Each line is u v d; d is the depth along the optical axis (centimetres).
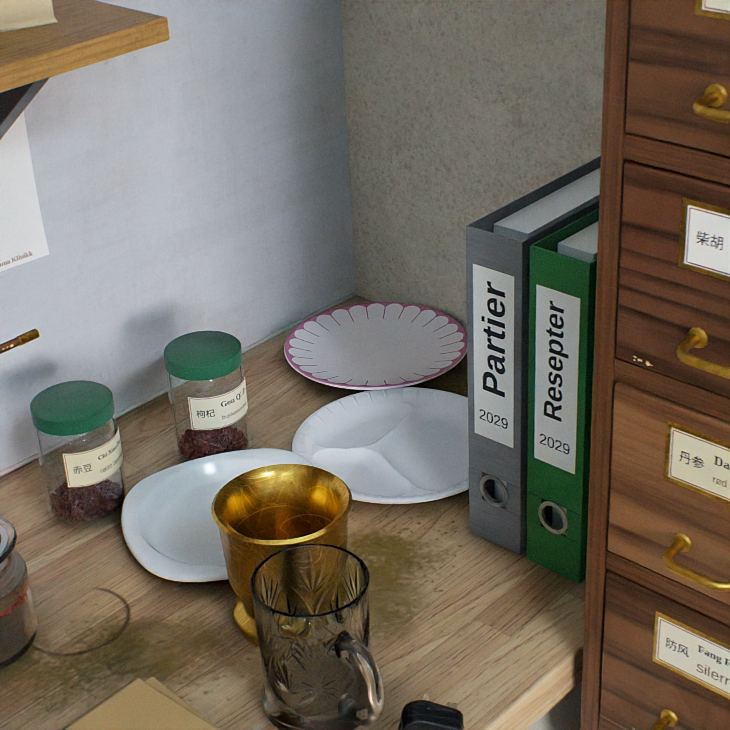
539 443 126.1
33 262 144.9
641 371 103.5
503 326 123.6
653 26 91.4
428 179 167.3
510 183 158.8
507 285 121.4
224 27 154.3
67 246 147.5
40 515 143.1
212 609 128.8
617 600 114.0
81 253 149.1
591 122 148.0
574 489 125.3
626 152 96.9
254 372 166.9
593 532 113.2
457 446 150.4
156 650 124.2
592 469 110.6
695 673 111.0
